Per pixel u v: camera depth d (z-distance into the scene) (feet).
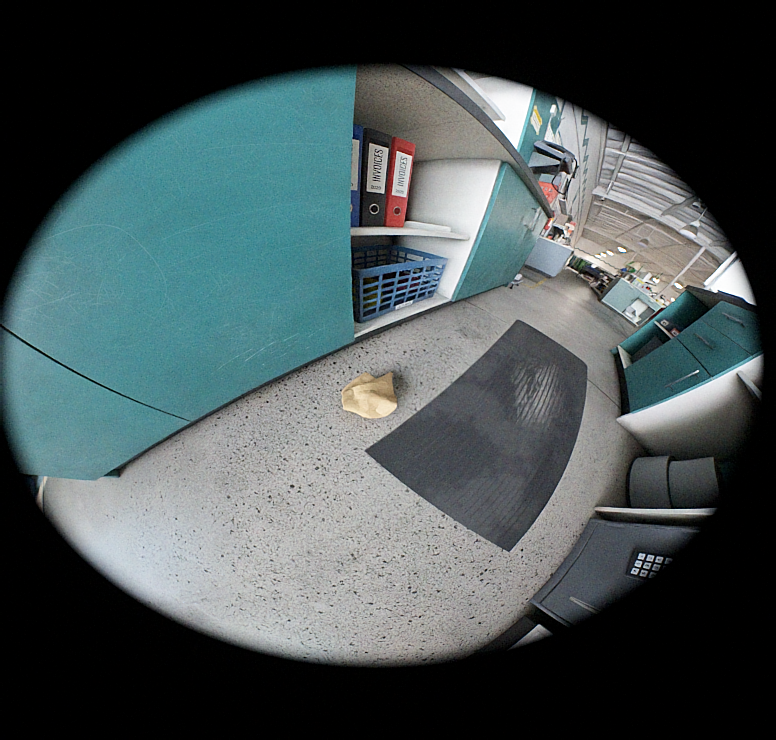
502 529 0.819
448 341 2.406
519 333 2.693
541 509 0.904
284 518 0.903
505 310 3.293
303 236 0.714
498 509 0.971
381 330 2.394
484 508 0.995
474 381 1.929
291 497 1.049
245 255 0.618
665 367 0.952
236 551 0.567
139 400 0.629
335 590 0.441
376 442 1.459
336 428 1.525
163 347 0.623
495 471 1.233
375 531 0.902
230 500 0.914
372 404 1.519
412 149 0.562
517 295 4.112
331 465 1.289
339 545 0.787
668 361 0.920
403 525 0.945
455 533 0.867
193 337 0.736
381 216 1.147
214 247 0.485
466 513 0.977
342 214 0.705
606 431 1.417
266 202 0.445
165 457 1.002
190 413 1.039
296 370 1.917
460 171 0.955
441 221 1.721
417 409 1.701
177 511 0.662
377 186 0.842
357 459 1.344
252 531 0.754
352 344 2.231
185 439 1.201
